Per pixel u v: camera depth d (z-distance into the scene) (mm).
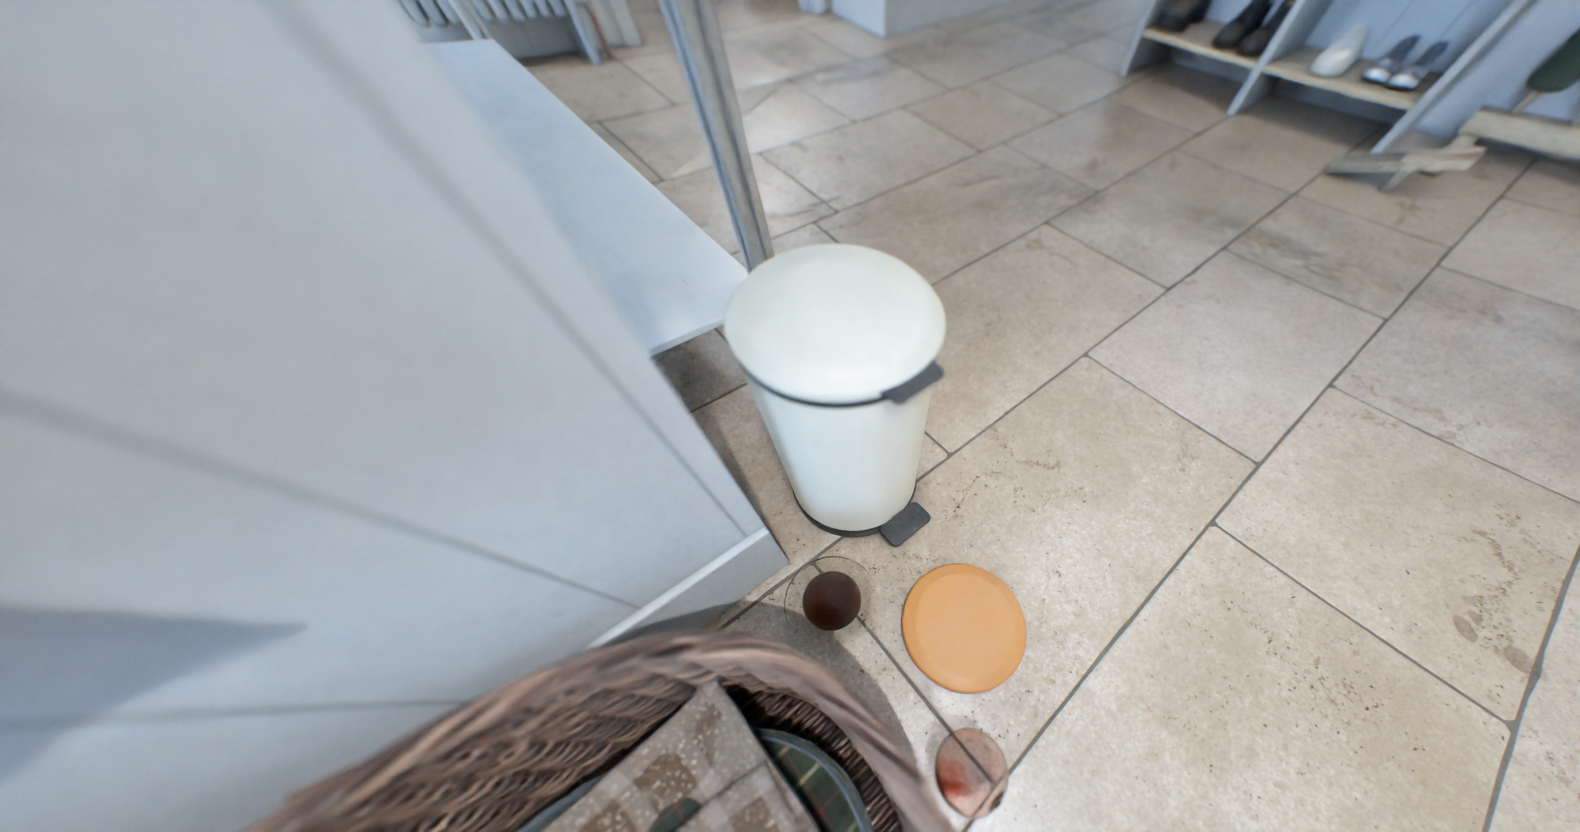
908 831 432
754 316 371
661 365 849
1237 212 1252
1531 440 846
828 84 1584
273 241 156
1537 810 547
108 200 137
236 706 263
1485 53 1366
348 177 156
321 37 138
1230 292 1060
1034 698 571
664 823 425
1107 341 952
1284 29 1407
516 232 190
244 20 131
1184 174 1358
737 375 846
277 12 133
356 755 350
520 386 232
